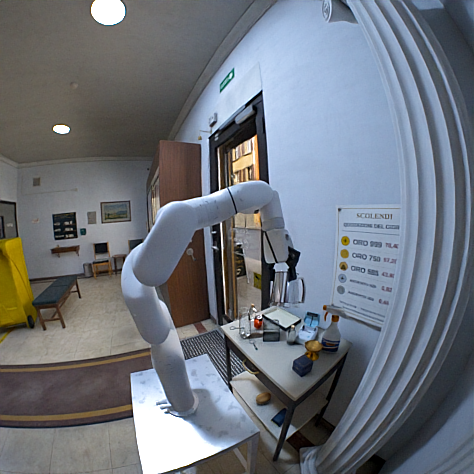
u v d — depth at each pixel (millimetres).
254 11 796
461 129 141
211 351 1626
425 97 177
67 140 2457
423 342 221
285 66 795
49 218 3226
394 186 491
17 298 1285
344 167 659
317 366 553
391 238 512
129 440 609
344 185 673
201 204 440
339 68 542
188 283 2082
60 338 1433
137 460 488
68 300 2411
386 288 530
